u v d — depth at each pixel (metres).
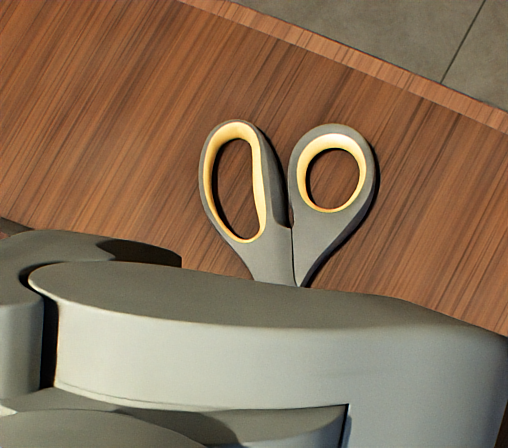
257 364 0.109
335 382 0.117
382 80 0.377
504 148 0.366
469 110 0.370
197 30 0.394
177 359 0.106
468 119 0.370
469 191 0.367
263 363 0.109
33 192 0.399
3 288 0.106
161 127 0.392
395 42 1.131
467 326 0.140
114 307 0.105
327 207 0.376
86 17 0.404
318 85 0.382
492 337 0.148
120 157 0.394
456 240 0.366
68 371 0.108
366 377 0.121
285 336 0.109
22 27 0.409
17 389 0.104
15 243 0.140
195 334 0.105
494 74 1.106
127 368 0.106
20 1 0.411
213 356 0.106
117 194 0.392
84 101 0.399
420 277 0.367
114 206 0.392
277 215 0.366
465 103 0.370
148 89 0.395
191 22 0.395
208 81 0.390
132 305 0.108
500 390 0.165
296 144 0.369
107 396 0.107
